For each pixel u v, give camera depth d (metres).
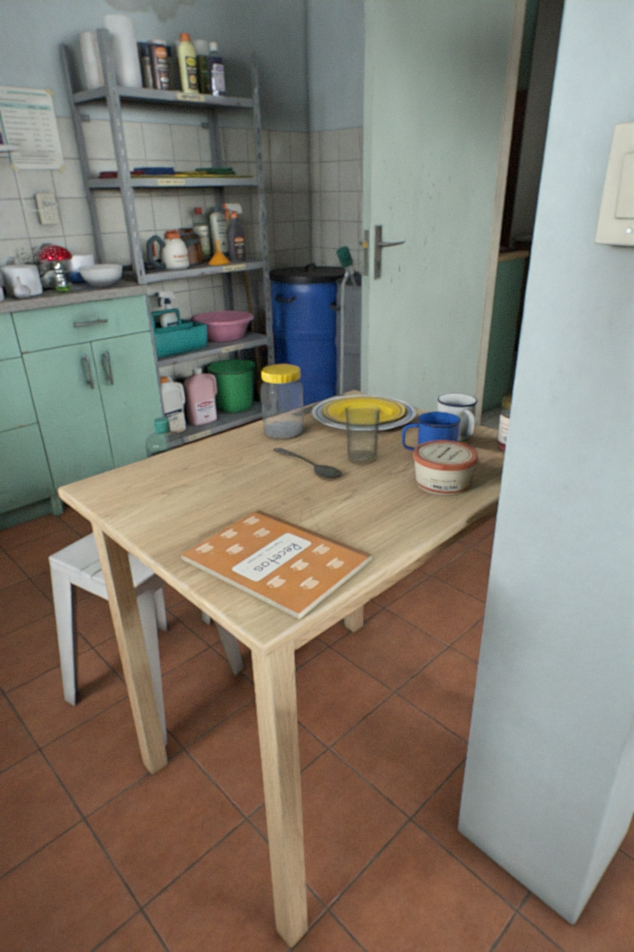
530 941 1.073
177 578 0.827
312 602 0.758
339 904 1.131
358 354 2.948
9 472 2.297
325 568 0.825
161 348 2.767
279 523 0.939
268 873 1.184
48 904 1.143
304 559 0.846
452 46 2.210
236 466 1.156
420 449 1.062
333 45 3.067
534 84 4.090
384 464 1.152
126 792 1.348
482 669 1.047
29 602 1.978
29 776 1.391
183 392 3.001
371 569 0.837
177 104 2.770
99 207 2.688
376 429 1.266
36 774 1.395
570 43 0.648
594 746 0.925
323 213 3.467
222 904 1.135
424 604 1.928
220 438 1.288
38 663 1.722
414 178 2.272
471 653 1.724
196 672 1.676
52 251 2.191
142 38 2.607
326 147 3.299
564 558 0.856
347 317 2.920
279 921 1.066
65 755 1.440
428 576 2.066
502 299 3.292
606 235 0.656
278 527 0.928
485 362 3.177
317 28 3.104
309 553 0.860
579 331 0.737
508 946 1.066
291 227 3.463
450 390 2.929
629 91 0.623
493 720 1.068
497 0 2.319
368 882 1.166
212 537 0.905
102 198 2.685
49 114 2.443
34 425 2.309
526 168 4.332
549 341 0.769
